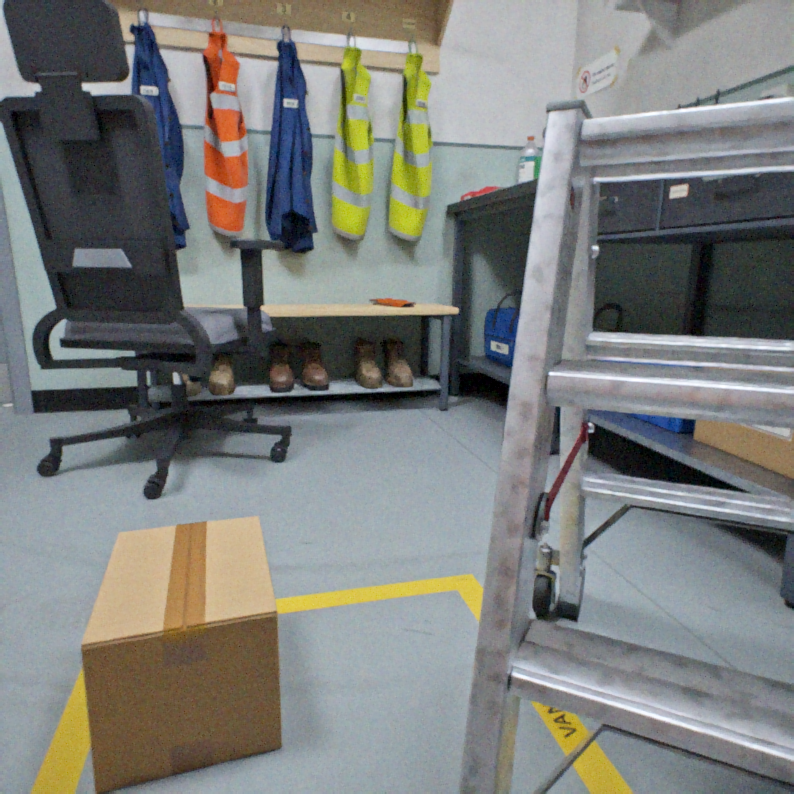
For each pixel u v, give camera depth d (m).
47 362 1.660
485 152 2.749
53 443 1.755
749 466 1.310
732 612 1.109
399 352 2.644
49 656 0.972
